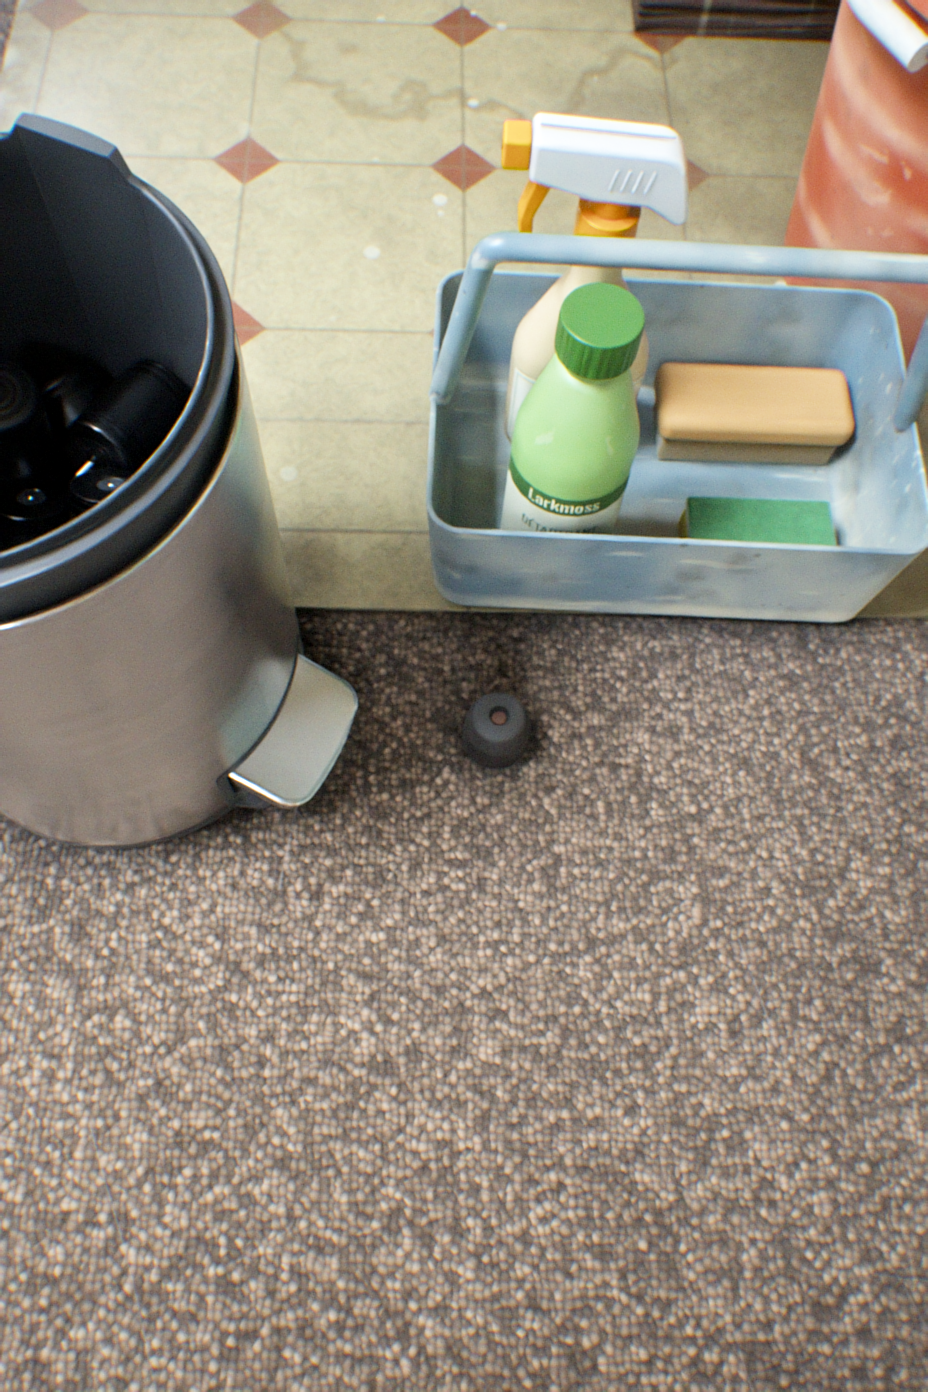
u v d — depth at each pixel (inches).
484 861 23.78
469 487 27.61
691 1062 22.21
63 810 20.93
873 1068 22.31
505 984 22.70
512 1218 20.86
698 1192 21.20
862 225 26.54
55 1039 21.86
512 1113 21.65
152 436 19.00
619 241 20.39
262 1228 20.61
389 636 26.00
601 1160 21.36
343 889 23.39
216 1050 21.91
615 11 35.93
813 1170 21.45
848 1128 21.81
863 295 26.16
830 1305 20.48
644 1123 21.68
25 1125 21.18
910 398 23.77
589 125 20.50
